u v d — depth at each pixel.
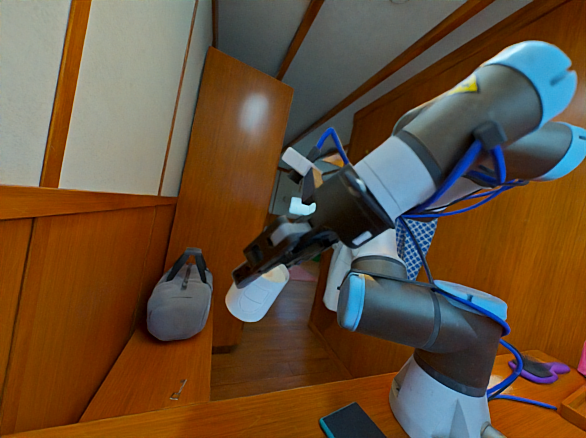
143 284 0.919
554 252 0.715
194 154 1.251
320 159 3.596
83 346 0.500
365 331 0.276
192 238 1.301
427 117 0.156
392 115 1.576
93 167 0.397
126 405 0.581
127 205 0.557
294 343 1.783
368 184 0.167
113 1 0.359
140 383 0.653
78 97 0.324
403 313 0.263
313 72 1.611
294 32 1.298
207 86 1.237
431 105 0.178
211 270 1.369
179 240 1.274
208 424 0.233
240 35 1.412
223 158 1.318
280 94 1.412
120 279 0.644
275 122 1.421
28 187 0.258
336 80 1.644
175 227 1.257
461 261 0.969
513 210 0.834
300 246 0.191
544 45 0.127
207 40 1.220
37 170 0.279
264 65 1.654
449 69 1.211
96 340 0.564
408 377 0.303
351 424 0.261
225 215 1.363
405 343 0.276
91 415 0.538
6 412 0.303
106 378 0.646
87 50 0.323
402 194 0.163
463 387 0.258
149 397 0.616
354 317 0.268
